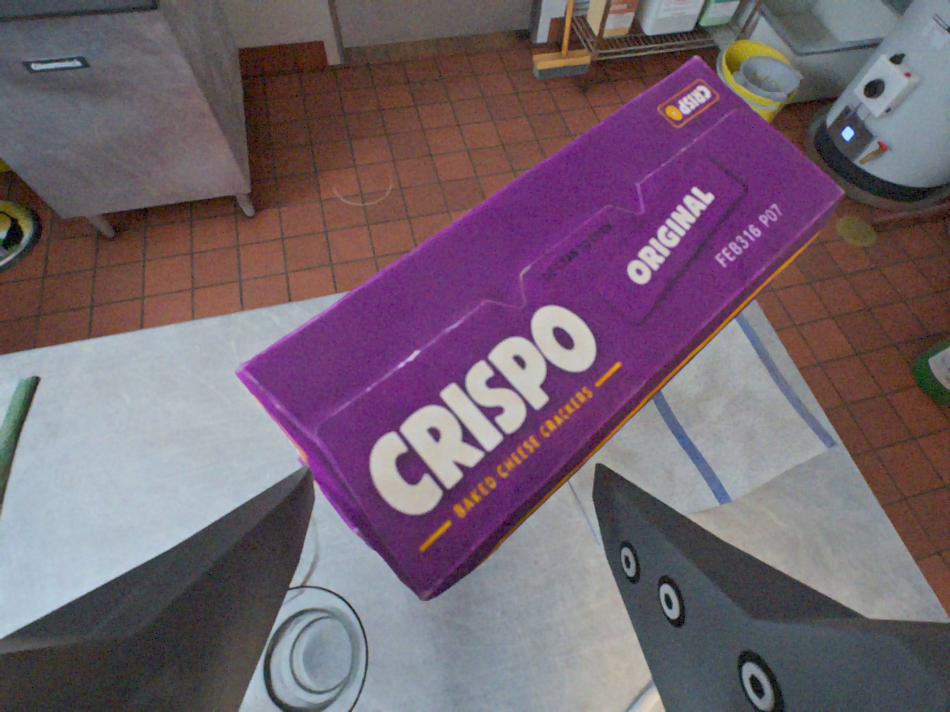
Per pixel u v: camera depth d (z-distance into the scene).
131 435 0.522
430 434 0.103
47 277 1.629
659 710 0.440
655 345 0.118
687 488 0.526
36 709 0.051
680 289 0.124
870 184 1.983
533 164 1.999
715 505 0.520
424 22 2.195
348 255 1.742
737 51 2.041
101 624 0.066
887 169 1.902
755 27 2.203
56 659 0.053
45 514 0.483
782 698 0.063
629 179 0.133
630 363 0.115
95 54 1.188
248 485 0.506
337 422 0.100
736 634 0.071
